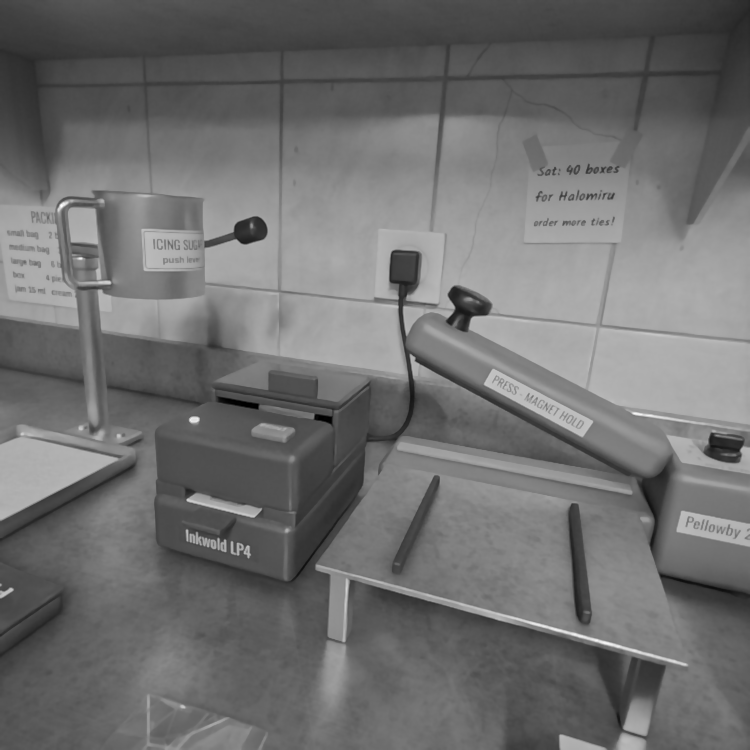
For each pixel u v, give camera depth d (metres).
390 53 0.580
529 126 0.555
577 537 0.358
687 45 0.497
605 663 0.337
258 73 0.632
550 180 0.560
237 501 0.389
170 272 0.459
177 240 0.456
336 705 0.296
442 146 0.587
